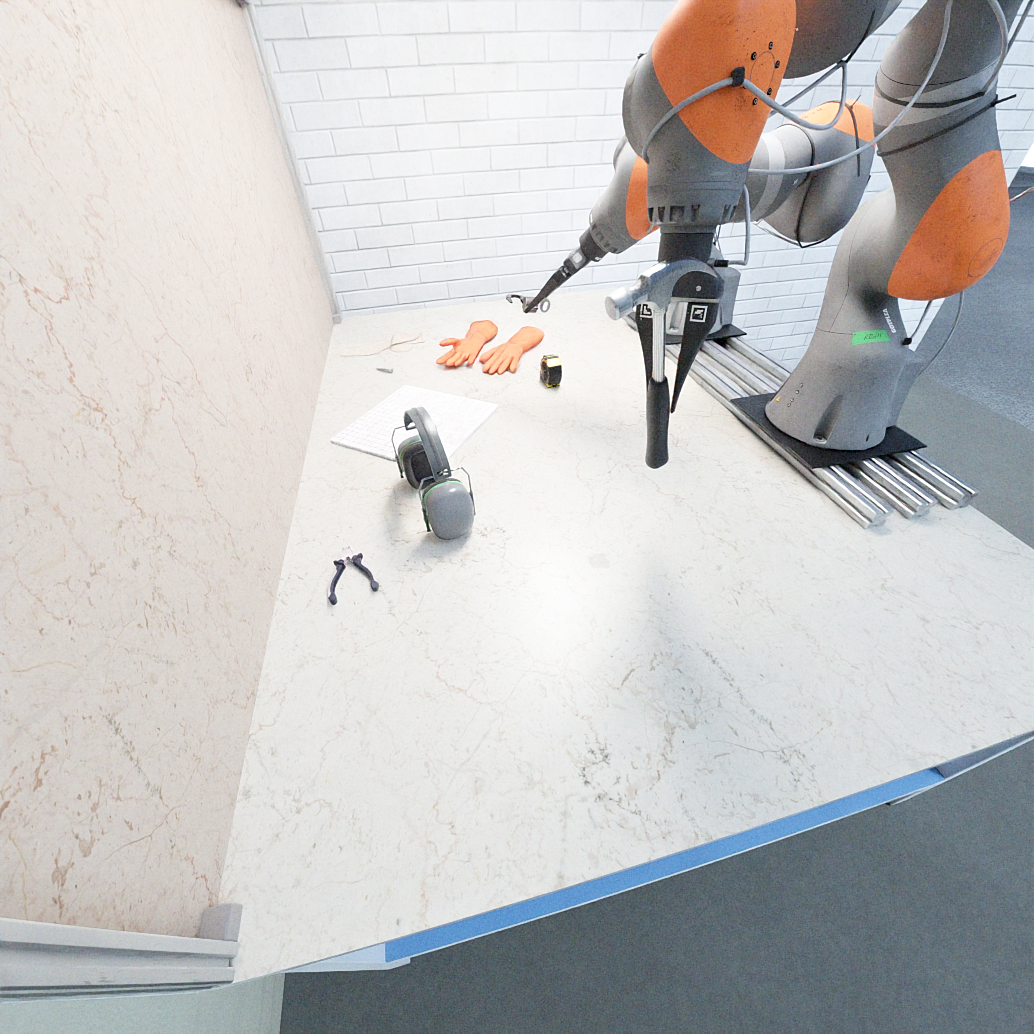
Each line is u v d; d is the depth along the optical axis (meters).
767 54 0.380
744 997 0.849
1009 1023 0.799
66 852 0.298
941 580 0.705
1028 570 0.712
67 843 0.300
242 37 1.078
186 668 0.467
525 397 1.189
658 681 0.600
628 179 0.714
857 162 0.774
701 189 0.443
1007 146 2.008
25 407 0.331
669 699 0.582
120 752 0.362
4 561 0.295
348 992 0.874
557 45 1.466
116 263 0.467
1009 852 0.993
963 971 0.856
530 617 0.682
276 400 0.895
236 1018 0.722
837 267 0.799
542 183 1.729
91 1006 0.487
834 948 0.894
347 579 0.749
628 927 0.935
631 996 0.858
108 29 0.514
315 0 1.279
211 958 0.385
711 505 0.854
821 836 1.038
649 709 0.573
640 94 0.439
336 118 1.469
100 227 0.450
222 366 0.680
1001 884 0.952
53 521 0.339
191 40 0.759
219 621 0.547
